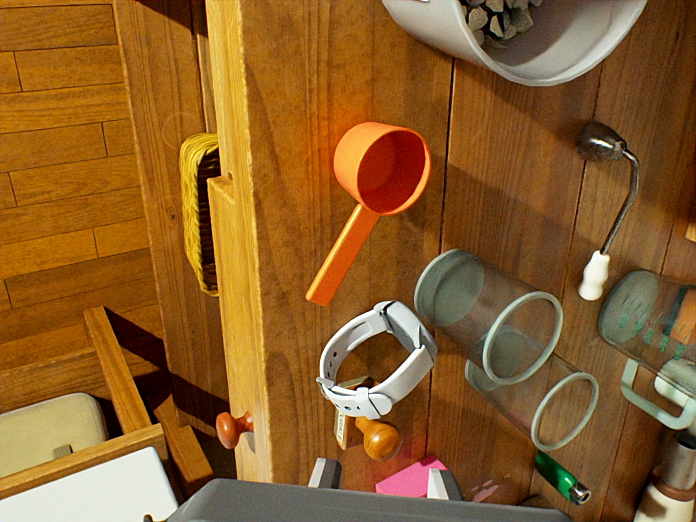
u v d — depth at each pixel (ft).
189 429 4.268
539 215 1.691
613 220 1.874
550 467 2.112
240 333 1.758
